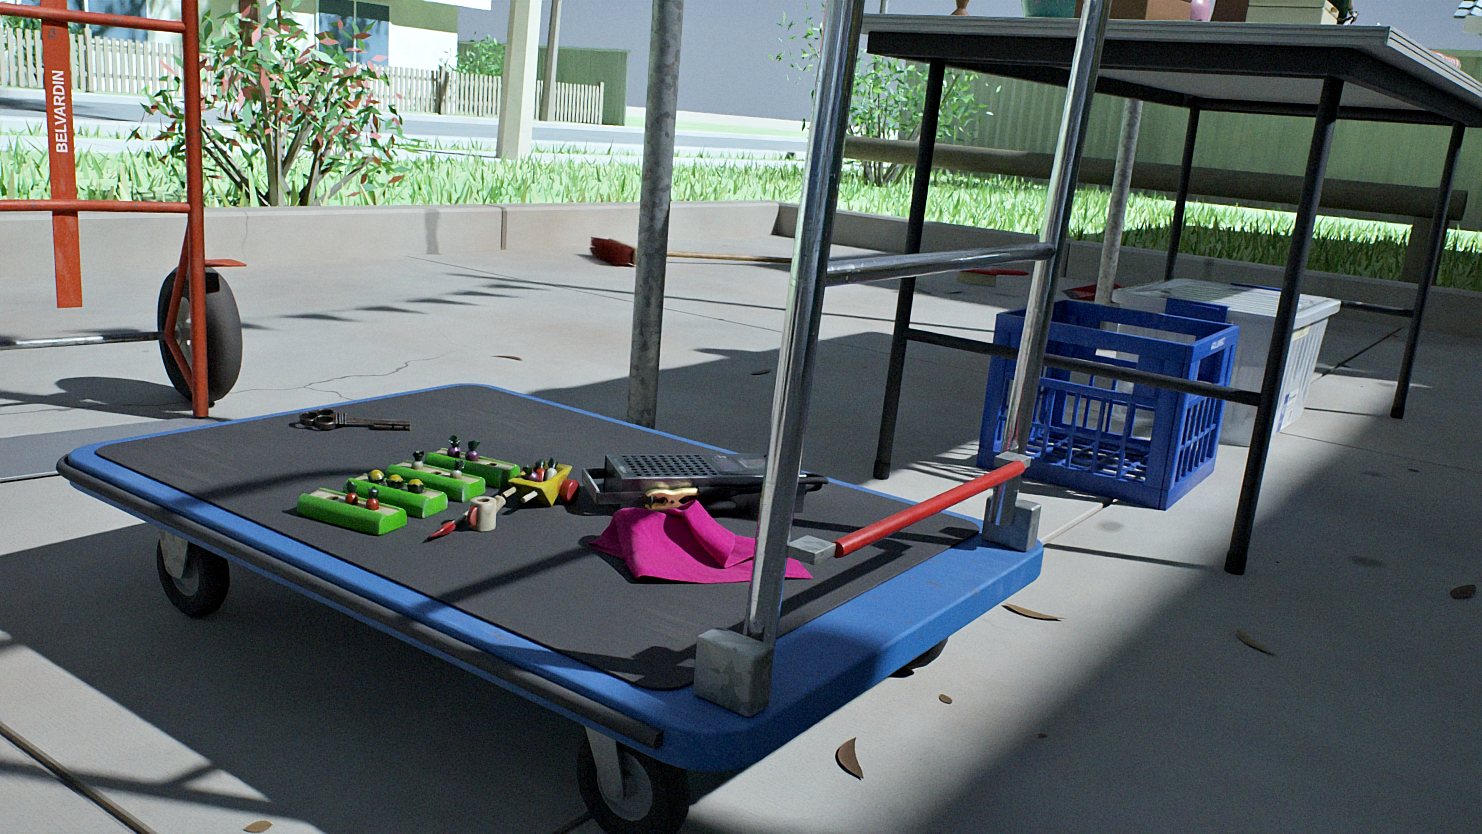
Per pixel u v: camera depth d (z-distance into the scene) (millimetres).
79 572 1439
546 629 981
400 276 3848
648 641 974
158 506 1213
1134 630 1529
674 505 1260
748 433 2314
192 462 1321
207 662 1247
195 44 1935
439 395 1697
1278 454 2497
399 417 1568
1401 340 4287
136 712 1141
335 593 1049
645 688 901
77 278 1932
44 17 1812
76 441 1902
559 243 4953
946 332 3657
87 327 2746
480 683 1250
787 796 1090
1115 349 2045
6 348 1974
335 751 1102
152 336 2125
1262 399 1715
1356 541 1966
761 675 870
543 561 1123
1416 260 4809
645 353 1927
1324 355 3816
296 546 1118
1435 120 2789
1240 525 1749
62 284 1919
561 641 961
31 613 1324
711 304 3813
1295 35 1471
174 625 1324
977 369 3126
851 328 3587
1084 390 2087
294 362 2578
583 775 1004
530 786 1072
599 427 1600
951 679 1349
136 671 1217
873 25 1791
